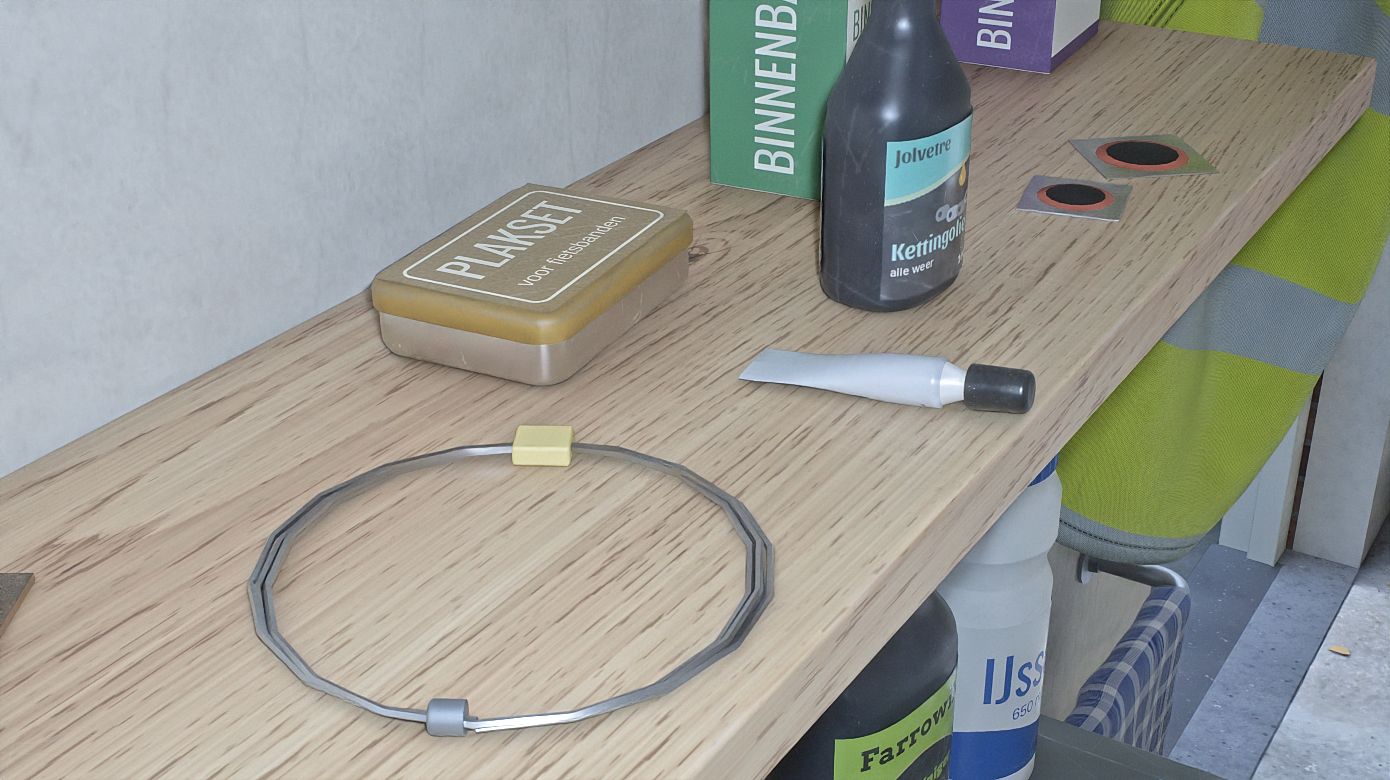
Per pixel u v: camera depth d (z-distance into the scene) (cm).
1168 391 95.1
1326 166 93.8
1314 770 220.3
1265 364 99.9
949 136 47.4
